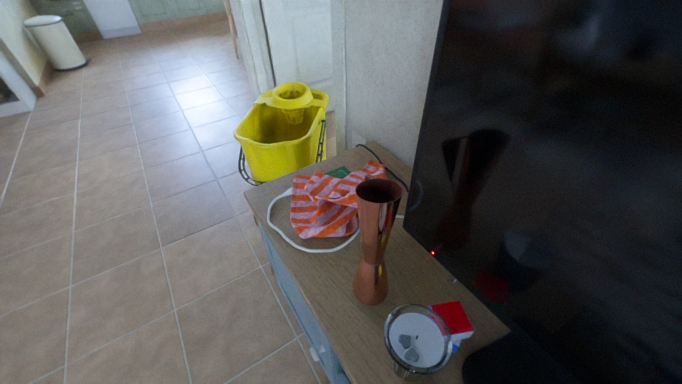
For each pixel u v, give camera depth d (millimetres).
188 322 1031
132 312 1063
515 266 369
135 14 3794
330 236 630
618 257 265
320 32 1783
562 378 374
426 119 403
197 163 1731
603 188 254
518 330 407
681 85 194
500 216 359
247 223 1369
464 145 364
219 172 1661
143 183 1607
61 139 1975
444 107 368
